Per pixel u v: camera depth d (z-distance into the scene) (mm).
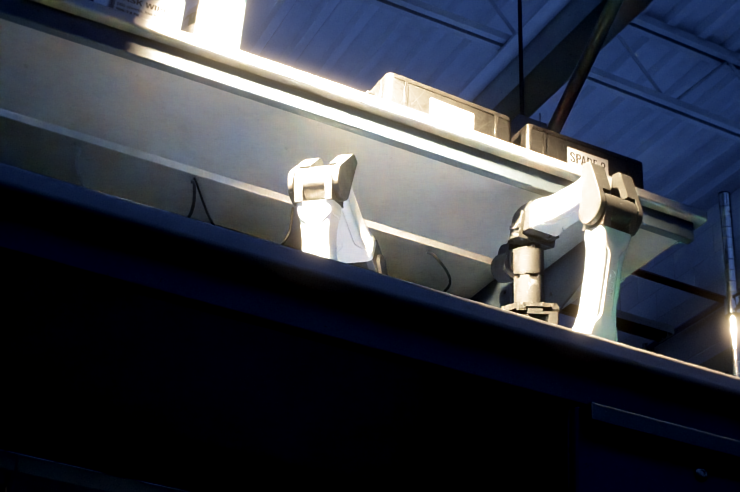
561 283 2711
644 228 2541
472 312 1713
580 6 5743
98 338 1834
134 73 2280
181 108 2364
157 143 2468
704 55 6866
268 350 1831
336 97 2305
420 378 1880
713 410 1881
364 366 1857
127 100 2352
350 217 2296
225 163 2514
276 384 1932
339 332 1655
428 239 2863
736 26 6777
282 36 7109
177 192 2732
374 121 2333
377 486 2294
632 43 6962
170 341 1826
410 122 2357
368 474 2243
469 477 1985
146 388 1979
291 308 1638
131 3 2210
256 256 1604
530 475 1822
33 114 2408
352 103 2318
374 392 1934
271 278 1644
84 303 1741
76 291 1711
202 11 2301
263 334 1787
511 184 2436
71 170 2683
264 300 1626
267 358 1854
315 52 7214
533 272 2411
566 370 1791
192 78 2213
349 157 2239
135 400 2023
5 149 2629
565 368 1792
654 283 8696
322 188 2176
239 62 2235
